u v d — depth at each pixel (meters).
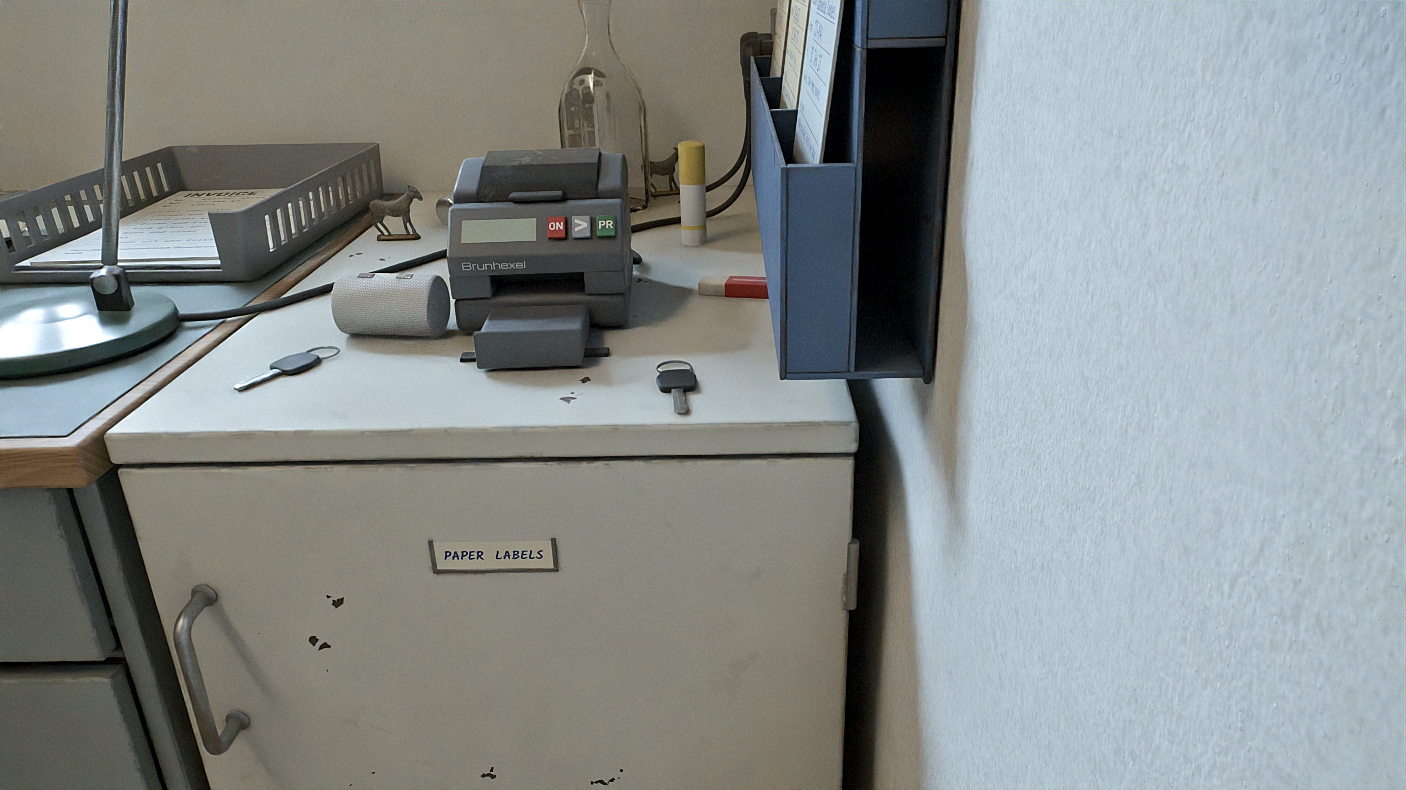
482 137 1.208
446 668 0.675
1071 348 0.297
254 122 1.204
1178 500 0.228
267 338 0.755
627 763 0.707
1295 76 0.178
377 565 0.643
